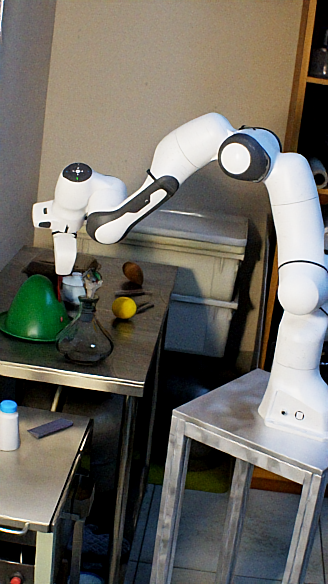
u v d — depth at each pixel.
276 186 2.109
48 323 2.550
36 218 2.353
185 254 3.617
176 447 2.255
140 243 3.611
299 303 2.069
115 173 3.917
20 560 2.067
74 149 3.903
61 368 2.377
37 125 3.752
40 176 3.949
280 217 2.122
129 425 2.407
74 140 3.892
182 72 3.769
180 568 3.190
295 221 2.104
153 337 2.657
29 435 2.246
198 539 3.382
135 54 3.765
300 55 3.384
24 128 3.528
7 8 2.984
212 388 3.765
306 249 2.102
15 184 3.521
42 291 2.581
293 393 2.193
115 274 3.165
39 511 1.927
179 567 3.197
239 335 4.071
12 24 3.087
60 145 3.903
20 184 3.607
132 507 3.229
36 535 1.904
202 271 3.633
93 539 2.958
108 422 3.039
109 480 3.102
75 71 3.807
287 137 3.617
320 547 3.404
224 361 3.821
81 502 2.145
